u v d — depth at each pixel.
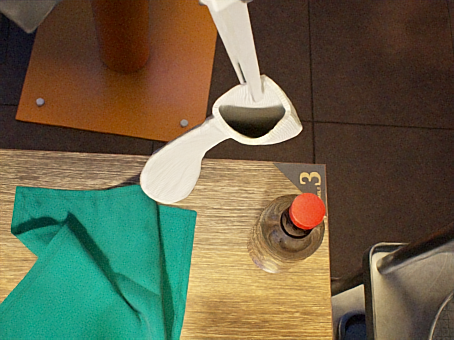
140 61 1.458
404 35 1.619
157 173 0.625
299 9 1.609
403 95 1.561
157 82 1.483
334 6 1.624
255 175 0.683
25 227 0.635
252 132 0.573
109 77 1.473
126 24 1.275
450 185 1.496
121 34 1.309
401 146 1.515
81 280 0.615
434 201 1.478
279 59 1.555
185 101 1.475
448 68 1.602
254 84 0.440
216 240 0.654
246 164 0.685
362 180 1.474
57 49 1.482
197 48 1.525
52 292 0.616
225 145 1.464
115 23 1.268
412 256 0.744
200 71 1.505
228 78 1.522
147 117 1.451
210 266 0.645
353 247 1.419
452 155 1.522
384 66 1.582
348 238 1.424
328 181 1.464
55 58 1.474
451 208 1.477
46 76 1.456
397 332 0.835
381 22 1.624
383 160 1.497
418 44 1.615
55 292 0.616
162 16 1.543
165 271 0.637
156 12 1.544
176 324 0.621
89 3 1.531
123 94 1.463
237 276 0.645
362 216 1.445
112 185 0.661
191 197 0.666
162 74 1.491
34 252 0.623
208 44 1.532
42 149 1.411
